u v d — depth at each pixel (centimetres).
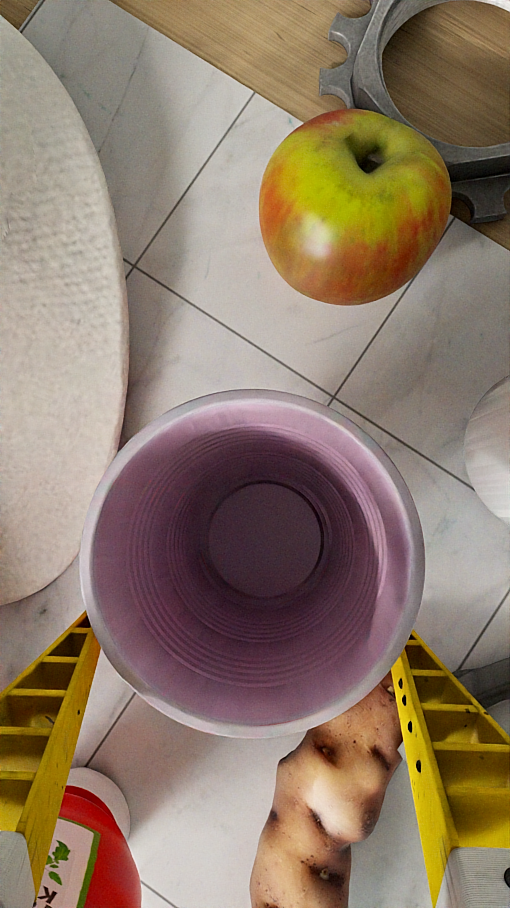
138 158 32.7
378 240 25.7
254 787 30.1
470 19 32.8
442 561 30.6
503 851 13.5
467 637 30.3
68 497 30.4
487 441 27.0
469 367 31.3
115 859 24.1
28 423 29.3
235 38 33.1
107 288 29.5
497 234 31.9
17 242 27.8
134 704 30.6
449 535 30.7
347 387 31.4
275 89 32.9
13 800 14.9
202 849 30.0
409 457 31.1
